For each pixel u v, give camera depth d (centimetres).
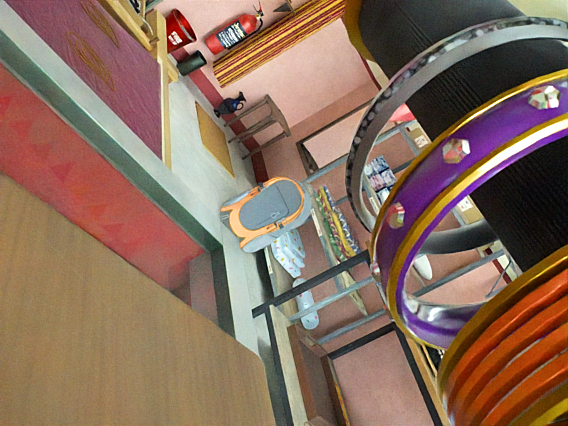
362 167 10.3
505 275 276.4
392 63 13.2
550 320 6.0
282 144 447.9
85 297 11.4
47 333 9.9
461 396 7.1
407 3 13.0
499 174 9.3
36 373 9.2
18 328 9.3
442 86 11.1
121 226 25.1
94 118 21.2
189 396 13.1
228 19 386.9
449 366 7.4
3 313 9.2
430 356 207.9
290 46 366.4
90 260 12.3
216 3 377.8
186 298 27.6
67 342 10.2
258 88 427.6
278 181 300.6
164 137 114.6
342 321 307.9
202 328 15.5
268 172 432.9
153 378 12.1
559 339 5.8
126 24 140.8
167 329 13.7
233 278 25.9
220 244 26.9
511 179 9.1
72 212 24.1
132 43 128.9
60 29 97.2
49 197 23.3
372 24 14.3
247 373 16.7
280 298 251.0
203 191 306.3
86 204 23.9
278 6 388.1
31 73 19.5
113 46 116.7
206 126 377.2
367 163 381.7
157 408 11.7
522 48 10.3
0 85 19.7
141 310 13.1
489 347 6.7
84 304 11.3
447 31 11.6
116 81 107.8
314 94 441.5
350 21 15.4
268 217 297.4
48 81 19.8
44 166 22.3
